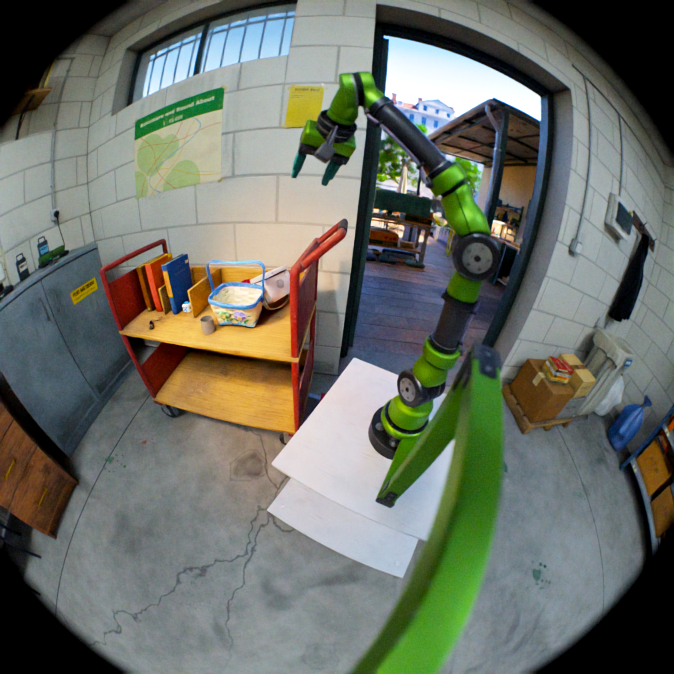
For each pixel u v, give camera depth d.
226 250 1.078
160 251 1.087
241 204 0.941
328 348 1.373
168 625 0.240
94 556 0.325
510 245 3.038
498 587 0.418
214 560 0.558
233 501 0.788
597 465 0.750
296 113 0.687
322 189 0.888
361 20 0.350
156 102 0.568
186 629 0.259
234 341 0.726
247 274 0.974
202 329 0.735
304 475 0.512
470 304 0.328
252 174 0.859
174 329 0.751
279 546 0.661
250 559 0.597
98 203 0.873
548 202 0.820
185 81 0.526
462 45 0.404
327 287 1.156
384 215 3.555
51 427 0.545
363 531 0.727
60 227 0.681
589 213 0.649
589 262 0.810
